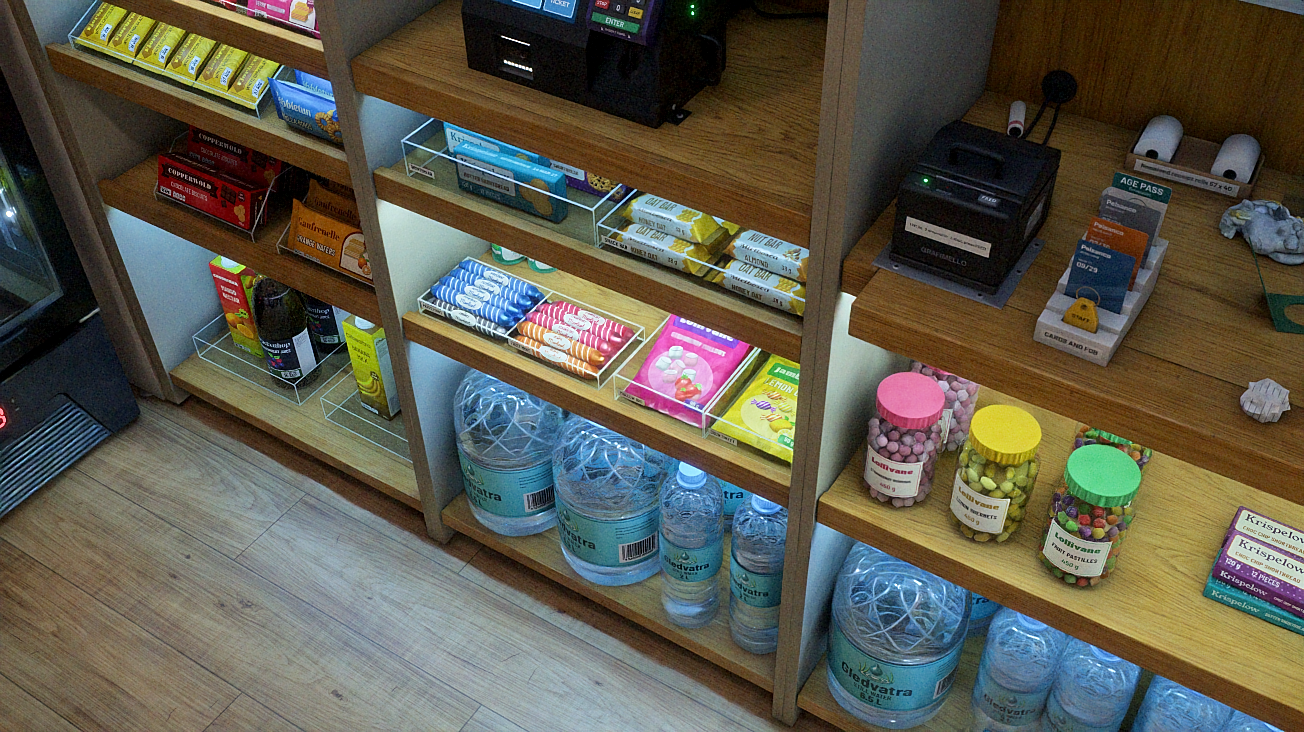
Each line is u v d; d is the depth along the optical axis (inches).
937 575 60.25
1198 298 49.54
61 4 76.40
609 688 78.20
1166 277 50.52
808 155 54.63
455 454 83.13
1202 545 59.85
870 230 53.17
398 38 62.93
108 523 88.76
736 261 58.39
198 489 90.95
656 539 77.32
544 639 80.94
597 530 75.38
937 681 68.72
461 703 77.61
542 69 58.04
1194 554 59.47
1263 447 43.66
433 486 82.21
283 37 63.25
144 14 68.59
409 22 64.13
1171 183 55.25
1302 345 47.43
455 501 84.63
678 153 54.93
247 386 93.24
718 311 57.68
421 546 86.72
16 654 80.86
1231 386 45.89
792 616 68.60
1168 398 45.50
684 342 67.83
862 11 44.29
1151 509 61.53
